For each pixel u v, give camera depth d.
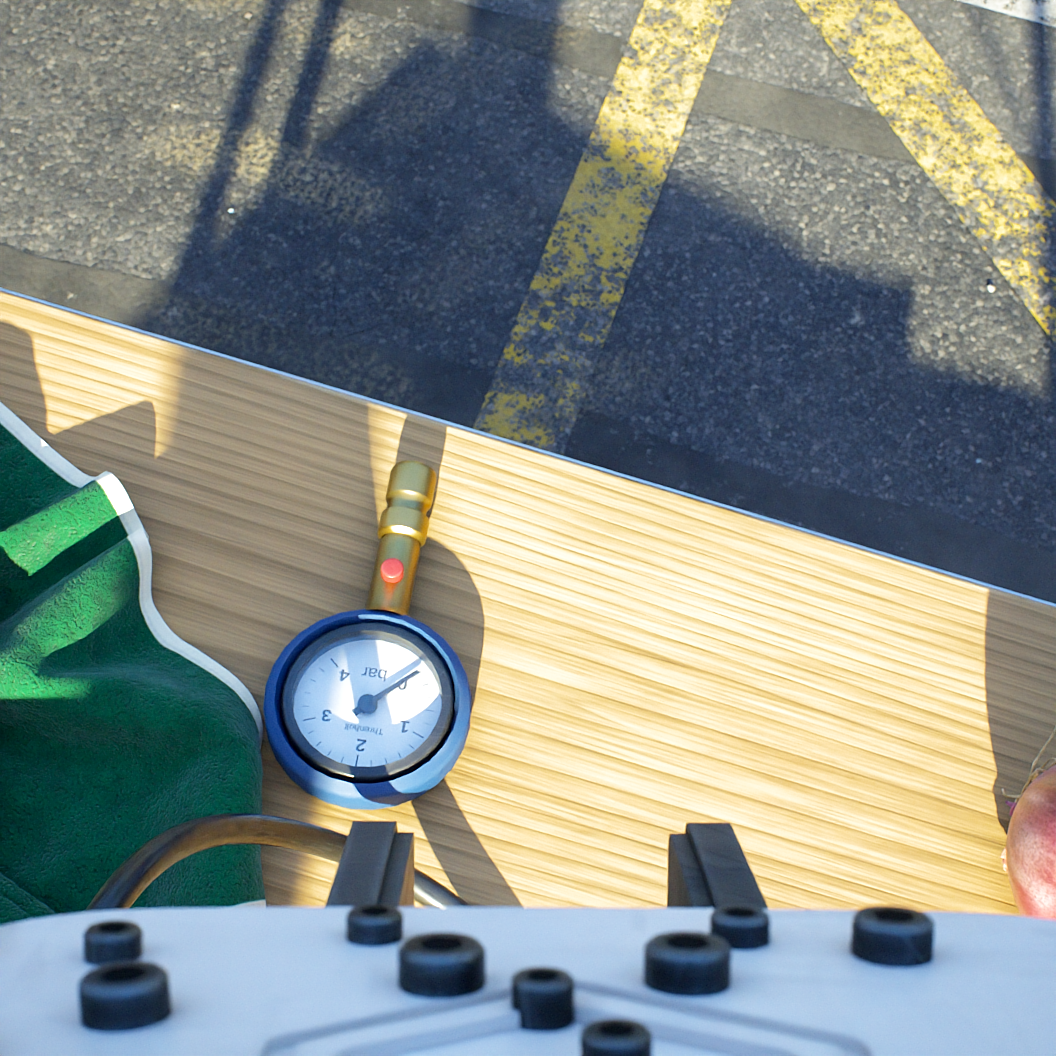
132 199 1.694
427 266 1.675
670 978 0.125
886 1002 0.125
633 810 0.634
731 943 0.135
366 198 1.708
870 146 1.770
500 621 0.666
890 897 0.624
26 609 0.638
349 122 1.750
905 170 1.758
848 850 0.631
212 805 0.604
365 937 0.135
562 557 0.680
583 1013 0.122
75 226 1.676
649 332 1.653
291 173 1.718
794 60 1.818
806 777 0.643
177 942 0.136
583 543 0.683
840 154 1.764
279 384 0.709
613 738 0.646
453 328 1.644
